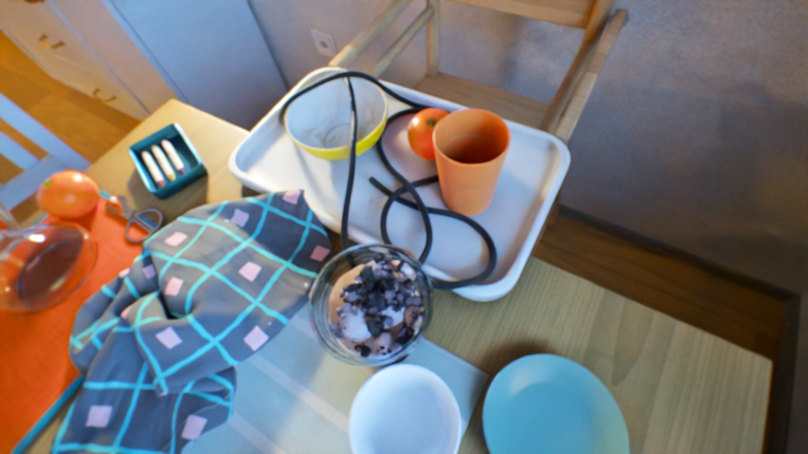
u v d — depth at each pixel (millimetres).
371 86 469
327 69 562
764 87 680
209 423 332
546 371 332
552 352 349
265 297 388
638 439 307
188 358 343
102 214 489
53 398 369
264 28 1324
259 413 345
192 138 555
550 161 447
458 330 368
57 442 333
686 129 818
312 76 559
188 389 340
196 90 1205
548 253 1199
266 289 393
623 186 1038
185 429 326
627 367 336
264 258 413
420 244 406
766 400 312
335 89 489
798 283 985
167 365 339
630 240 1181
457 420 274
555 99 542
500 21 846
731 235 977
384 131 501
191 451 334
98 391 352
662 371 331
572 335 355
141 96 1381
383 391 319
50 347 398
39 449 348
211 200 488
